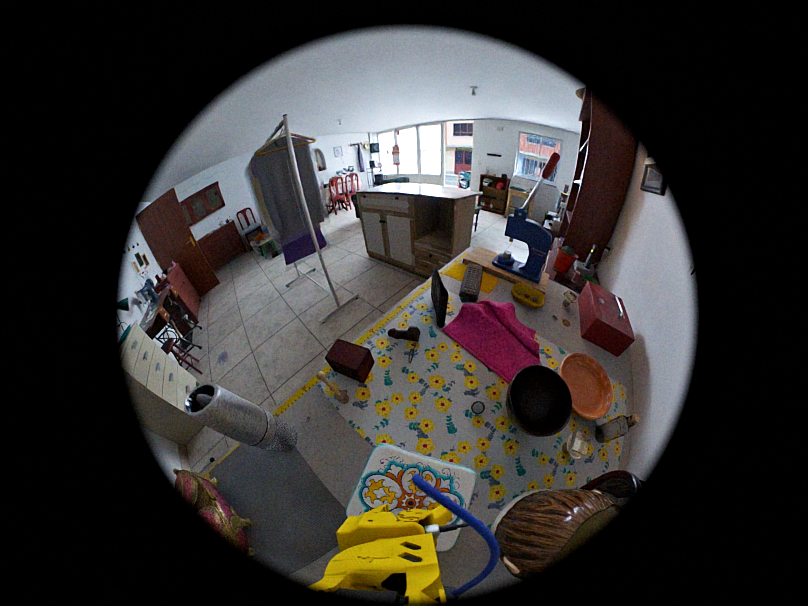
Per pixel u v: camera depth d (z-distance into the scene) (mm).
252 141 1815
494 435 254
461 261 635
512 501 161
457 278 561
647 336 244
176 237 1381
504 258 553
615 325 290
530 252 482
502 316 395
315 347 1374
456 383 330
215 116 535
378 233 1940
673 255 155
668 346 152
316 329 1508
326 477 214
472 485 163
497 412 281
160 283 1016
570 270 744
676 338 130
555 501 101
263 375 1182
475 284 496
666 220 165
